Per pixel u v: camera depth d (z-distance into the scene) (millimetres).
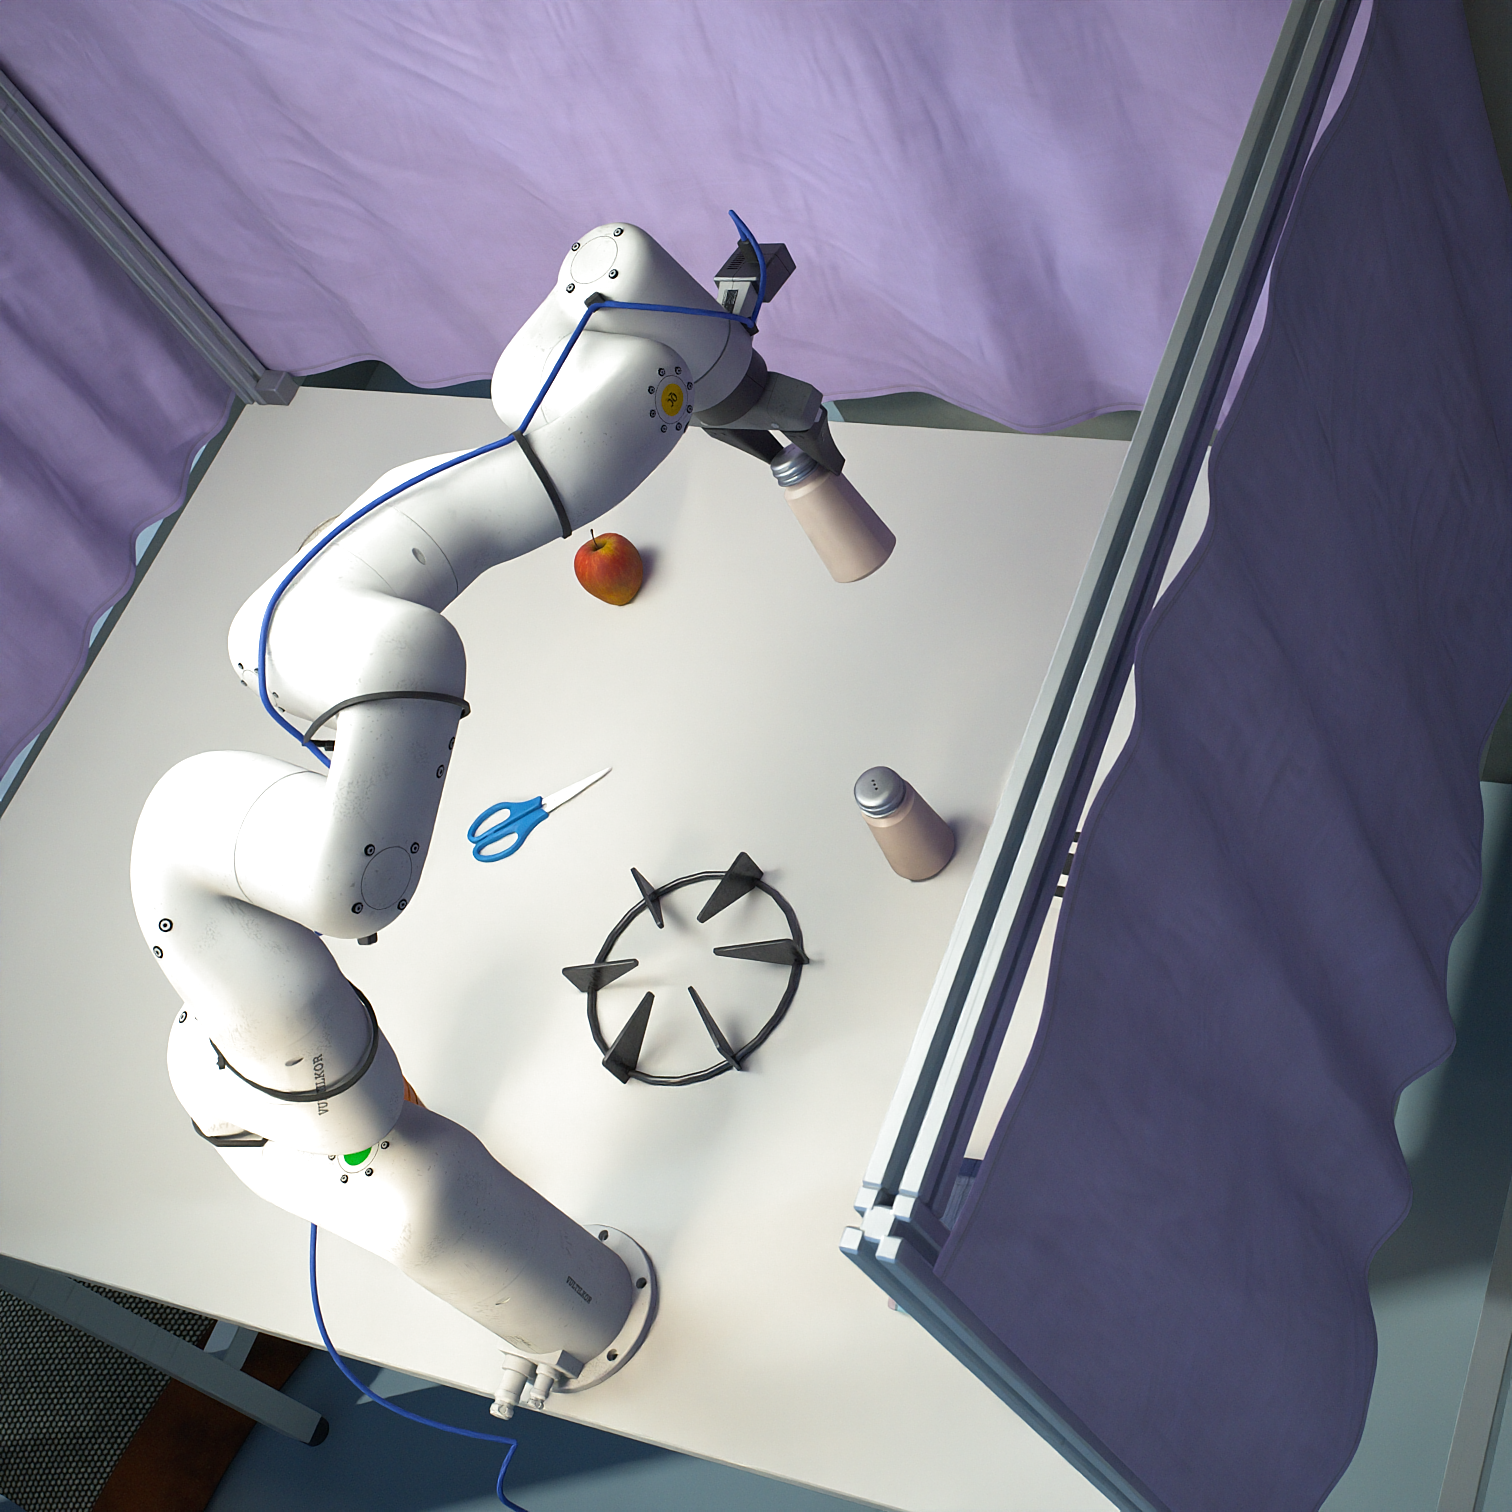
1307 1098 1429
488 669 2187
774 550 2160
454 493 1440
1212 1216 1264
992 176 1895
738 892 1935
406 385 3726
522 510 1454
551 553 2247
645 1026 1883
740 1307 1742
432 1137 1544
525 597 2225
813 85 1841
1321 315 1347
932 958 1861
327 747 1391
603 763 2079
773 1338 1720
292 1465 2710
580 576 2146
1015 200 1915
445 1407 2691
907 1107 1046
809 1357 1703
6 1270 2278
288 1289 1872
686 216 2057
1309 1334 1432
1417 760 1572
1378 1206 1583
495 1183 1597
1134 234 1887
